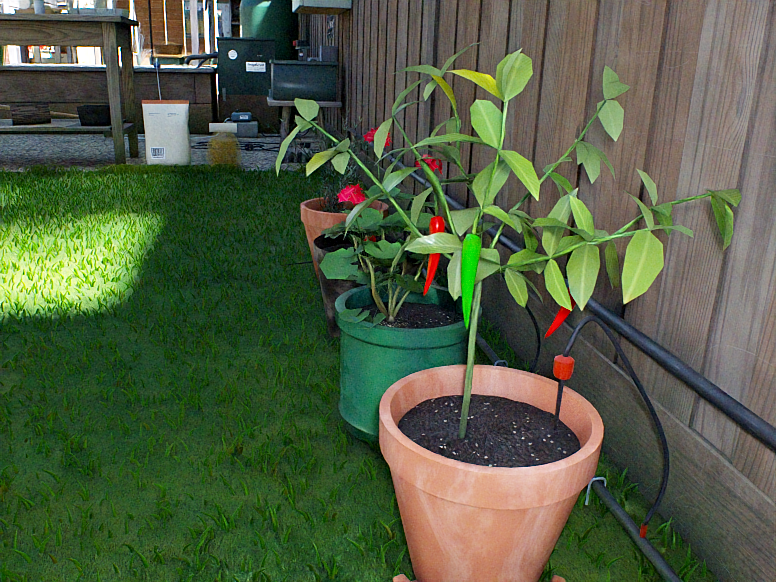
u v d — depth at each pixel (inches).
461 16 69.74
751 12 28.76
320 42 209.12
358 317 41.01
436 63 79.68
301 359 53.41
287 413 46.14
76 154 161.82
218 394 49.06
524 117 53.97
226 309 65.50
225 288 69.65
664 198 36.17
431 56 79.91
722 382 31.97
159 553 32.18
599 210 42.69
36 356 53.87
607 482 39.82
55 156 157.92
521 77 18.70
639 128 37.86
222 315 64.03
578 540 34.78
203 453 41.68
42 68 194.28
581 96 44.45
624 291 18.39
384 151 105.07
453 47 72.09
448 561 27.56
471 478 24.68
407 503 27.78
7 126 137.55
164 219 99.40
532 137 52.57
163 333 59.41
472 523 25.85
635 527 33.59
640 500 38.48
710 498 32.59
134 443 42.43
